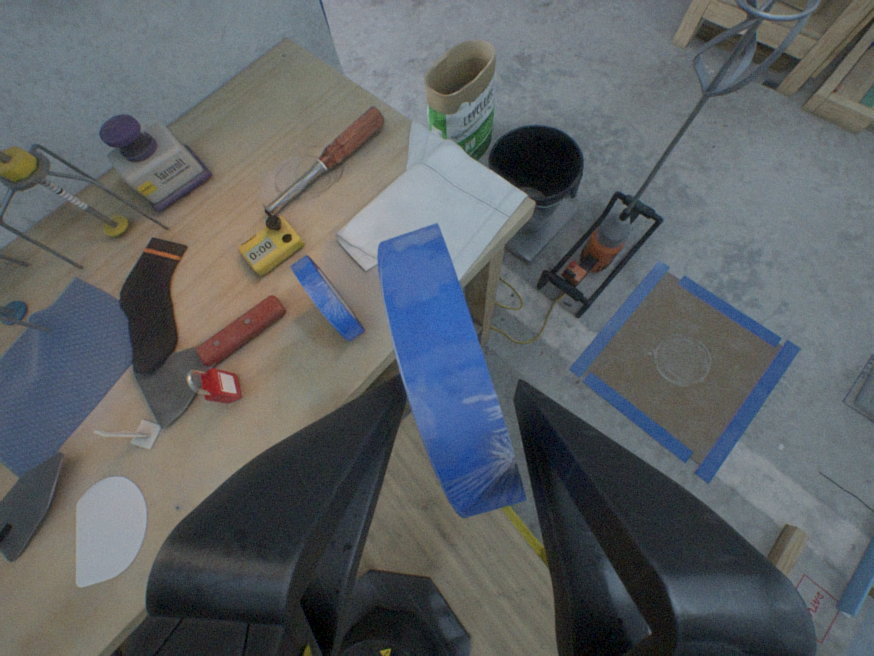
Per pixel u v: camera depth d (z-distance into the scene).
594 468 0.073
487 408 0.095
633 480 0.070
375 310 0.501
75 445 0.473
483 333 1.121
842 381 1.168
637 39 1.721
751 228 1.364
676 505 0.063
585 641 0.076
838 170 1.414
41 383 0.496
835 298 1.255
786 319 1.245
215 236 0.563
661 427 1.162
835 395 1.156
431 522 0.494
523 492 0.111
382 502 0.507
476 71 1.373
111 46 0.539
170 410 0.467
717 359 1.217
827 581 1.006
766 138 1.487
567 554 0.083
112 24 0.525
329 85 0.651
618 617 0.077
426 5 1.917
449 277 0.102
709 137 1.510
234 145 0.622
